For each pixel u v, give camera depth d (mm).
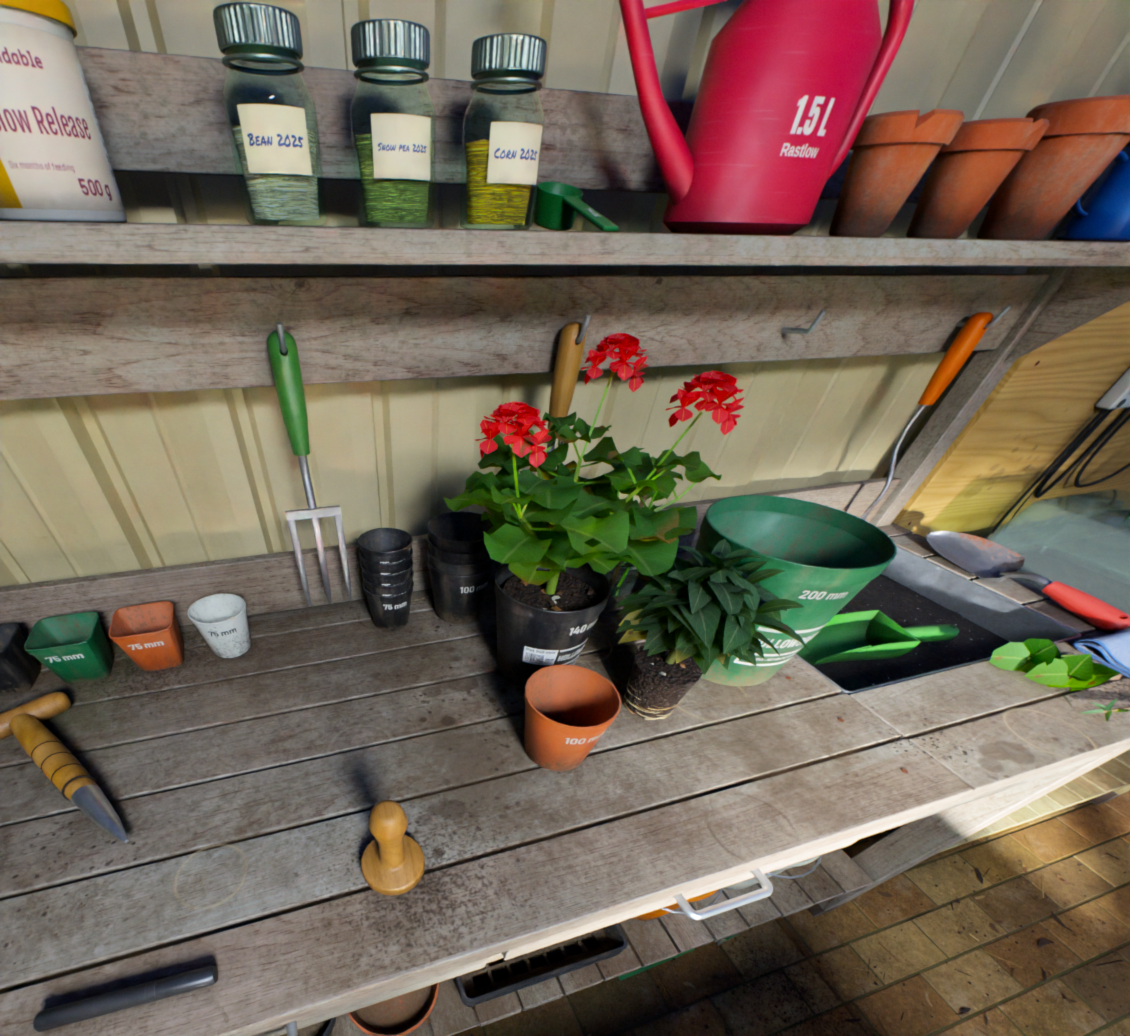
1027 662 658
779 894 1099
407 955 395
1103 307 675
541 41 341
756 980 1189
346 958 393
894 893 1354
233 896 428
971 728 587
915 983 1192
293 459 671
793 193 430
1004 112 610
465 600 684
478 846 465
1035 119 500
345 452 671
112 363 477
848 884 1118
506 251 387
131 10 399
